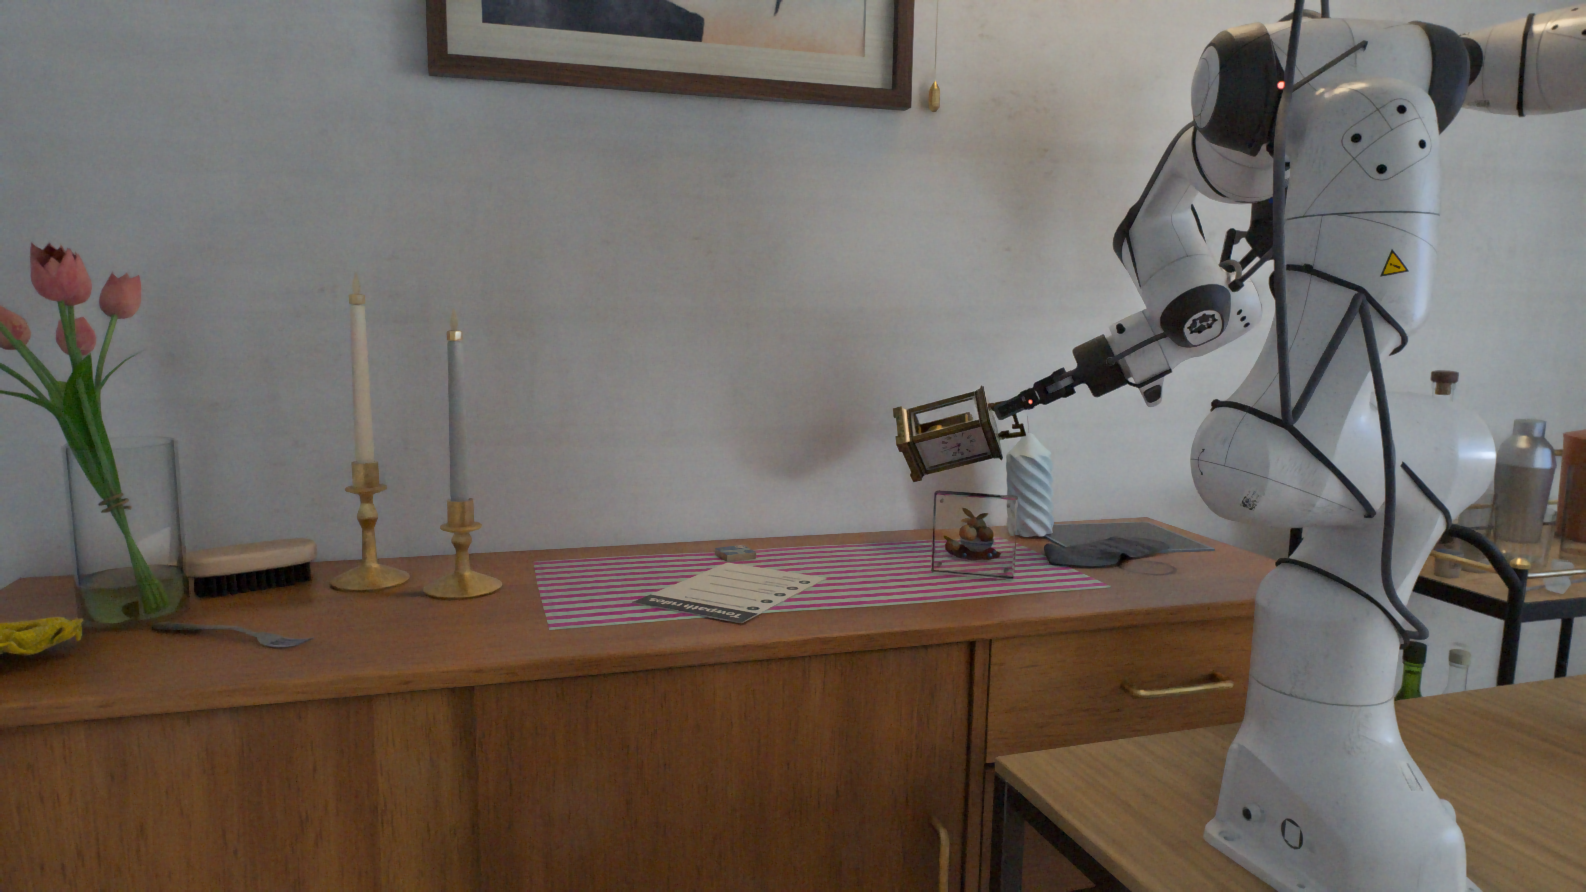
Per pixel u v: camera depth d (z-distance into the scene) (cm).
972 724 116.3
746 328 147.8
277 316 129.9
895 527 159.4
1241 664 126.3
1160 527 161.7
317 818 99.7
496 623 110.3
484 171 134.5
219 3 123.1
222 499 131.3
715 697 107.5
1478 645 199.5
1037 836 121.3
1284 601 83.9
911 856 117.4
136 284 113.7
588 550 142.8
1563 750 107.0
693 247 143.9
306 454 133.3
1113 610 118.5
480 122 133.4
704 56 139.6
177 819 96.0
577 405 142.5
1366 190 76.7
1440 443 80.2
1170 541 152.1
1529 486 171.6
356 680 94.9
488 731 101.1
